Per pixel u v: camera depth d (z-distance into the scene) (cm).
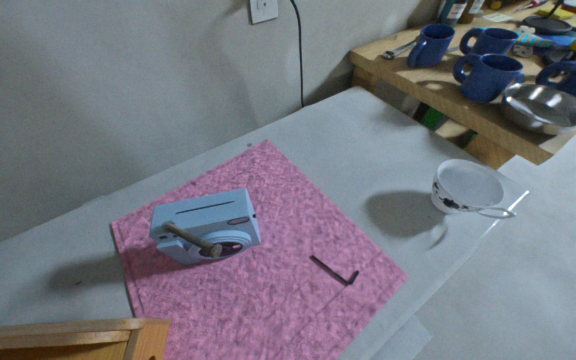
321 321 30.1
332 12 57.9
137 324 24.7
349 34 66.3
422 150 49.5
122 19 36.7
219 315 30.9
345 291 32.3
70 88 39.0
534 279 107.7
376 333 29.4
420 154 48.7
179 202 28.8
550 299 102.4
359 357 28.0
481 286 106.5
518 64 47.1
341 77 77.7
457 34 75.3
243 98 60.7
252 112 65.9
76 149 46.1
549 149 42.0
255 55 54.1
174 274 34.4
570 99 45.5
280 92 66.7
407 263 34.8
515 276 108.8
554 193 136.9
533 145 43.0
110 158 51.4
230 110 61.0
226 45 48.7
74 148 45.8
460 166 39.0
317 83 73.0
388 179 44.8
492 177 36.3
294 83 67.4
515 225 124.9
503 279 108.1
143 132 51.6
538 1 87.0
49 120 40.4
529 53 64.4
